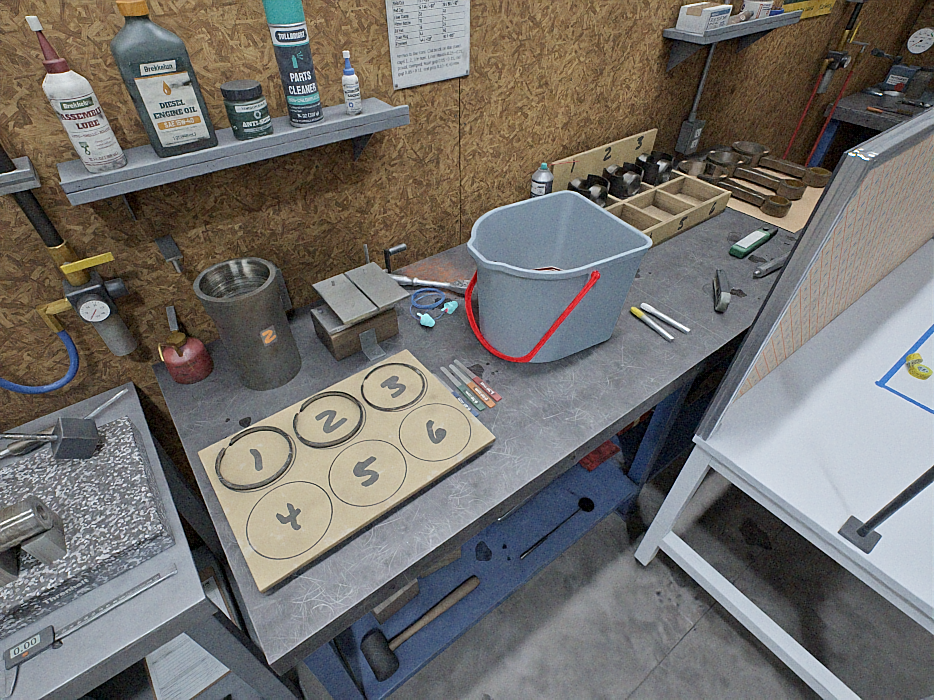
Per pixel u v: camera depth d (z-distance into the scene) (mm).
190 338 1079
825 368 1373
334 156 1112
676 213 1596
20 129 777
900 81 2538
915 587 940
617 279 1030
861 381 1336
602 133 1621
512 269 941
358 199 1211
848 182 742
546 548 1500
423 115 1189
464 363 1124
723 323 1224
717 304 1250
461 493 880
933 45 2427
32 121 780
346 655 1291
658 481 1918
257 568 754
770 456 1160
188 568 804
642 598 1601
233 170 1000
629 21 1417
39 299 923
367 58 1035
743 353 1007
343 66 1015
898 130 795
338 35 977
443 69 1150
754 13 1603
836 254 1052
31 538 725
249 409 1026
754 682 1429
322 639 743
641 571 1664
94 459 889
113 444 914
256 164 1021
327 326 1088
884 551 991
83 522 800
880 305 1582
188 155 807
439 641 1315
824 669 1259
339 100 1049
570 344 1109
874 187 932
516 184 1513
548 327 1041
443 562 1437
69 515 809
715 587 1409
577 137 1560
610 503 1610
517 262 1242
